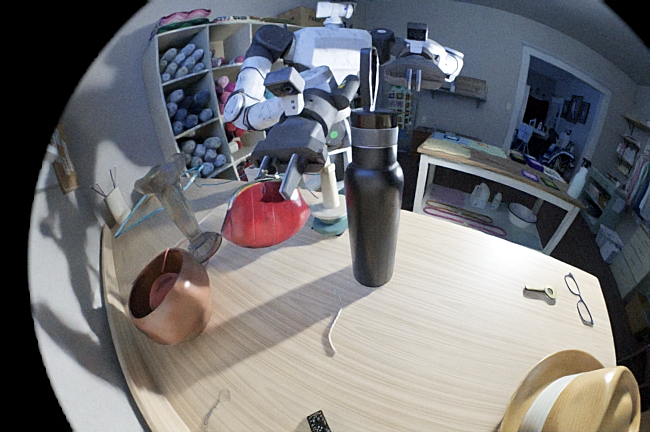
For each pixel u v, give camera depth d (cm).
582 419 9.2
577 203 88.7
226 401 18.4
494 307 29.3
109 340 13.3
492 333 26.4
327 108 26.0
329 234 39.2
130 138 44.5
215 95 68.8
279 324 27.2
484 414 18.7
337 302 30.1
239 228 20.6
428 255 36.9
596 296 29.1
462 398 20.5
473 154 118.5
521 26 96.7
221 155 98.2
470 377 22.3
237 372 21.6
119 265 32.9
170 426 10.8
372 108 14.6
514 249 38.6
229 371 21.4
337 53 40.0
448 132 264.6
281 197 24.1
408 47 29.5
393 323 28.0
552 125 420.6
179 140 80.2
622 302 114.8
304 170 27.3
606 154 159.6
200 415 15.9
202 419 15.6
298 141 22.8
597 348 21.3
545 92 352.9
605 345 21.2
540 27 80.3
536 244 135.2
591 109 185.5
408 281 32.9
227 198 53.1
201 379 19.6
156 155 69.6
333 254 36.7
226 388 19.7
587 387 11.9
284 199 24.5
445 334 26.7
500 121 233.8
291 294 30.8
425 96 253.8
